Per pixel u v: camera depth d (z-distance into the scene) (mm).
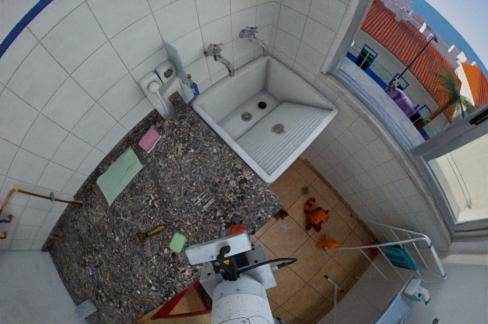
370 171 928
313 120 851
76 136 430
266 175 722
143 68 493
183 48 554
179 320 496
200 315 512
